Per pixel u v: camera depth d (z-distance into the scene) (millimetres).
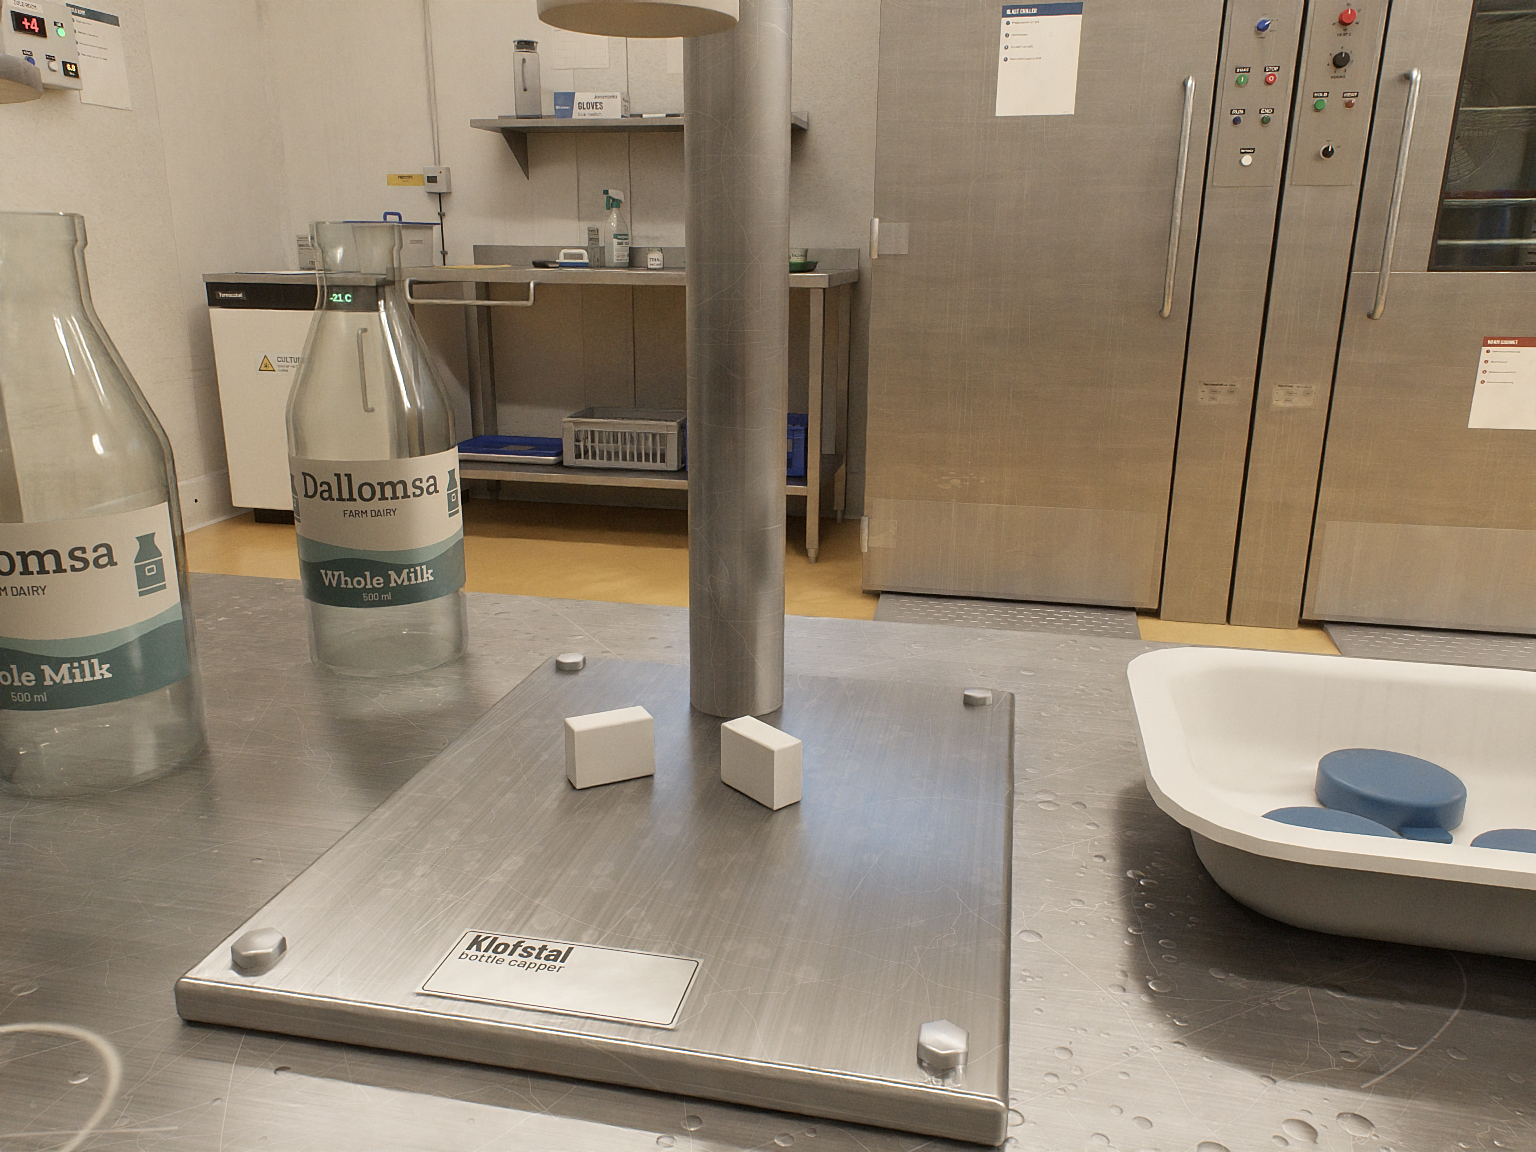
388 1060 286
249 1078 280
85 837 392
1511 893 313
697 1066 270
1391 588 3076
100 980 317
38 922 344
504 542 4017
